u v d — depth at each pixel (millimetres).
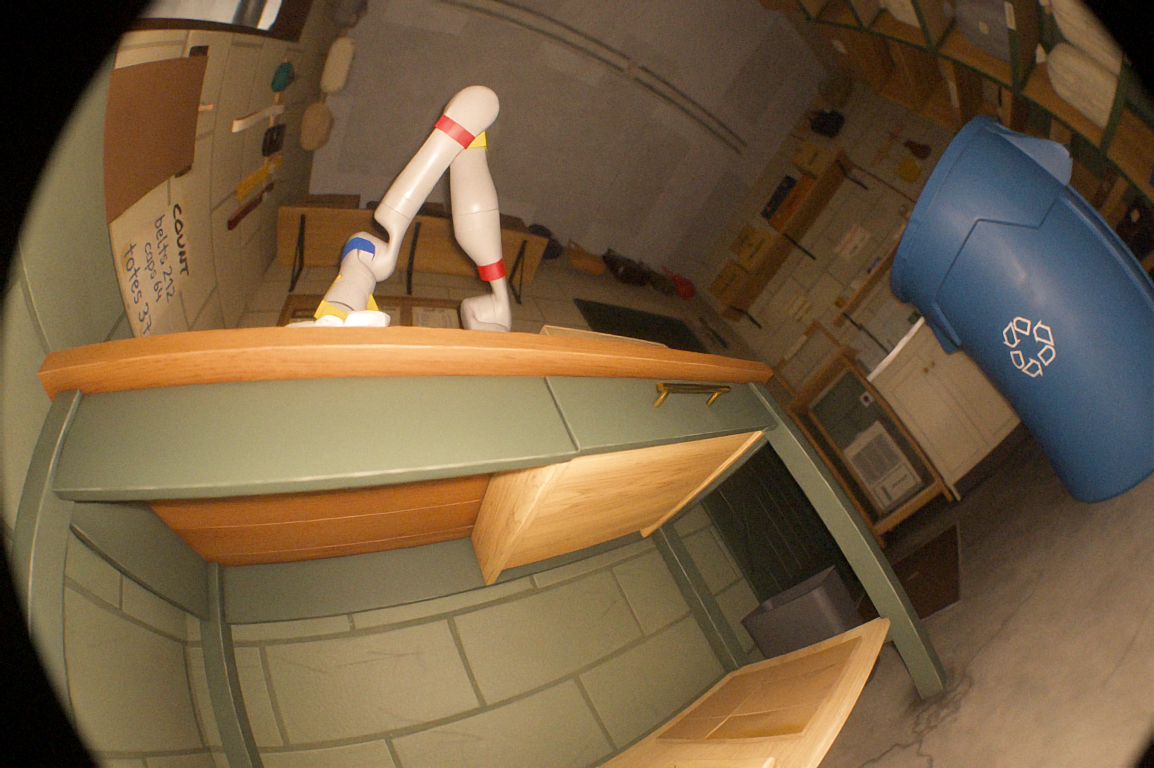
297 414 238
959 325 604
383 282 1248
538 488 425
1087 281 214
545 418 393
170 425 142
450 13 848
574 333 744
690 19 1260
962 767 155
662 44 1397
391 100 1117
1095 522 240
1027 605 319
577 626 764
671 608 913
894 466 1731
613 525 734
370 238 455
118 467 83
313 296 970
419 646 563
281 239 895
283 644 395
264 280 895
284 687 339
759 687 550
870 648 421
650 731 634
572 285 2027
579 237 2470
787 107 2017
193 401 169
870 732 405
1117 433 195
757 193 2631
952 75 549
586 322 1787
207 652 233
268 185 620
